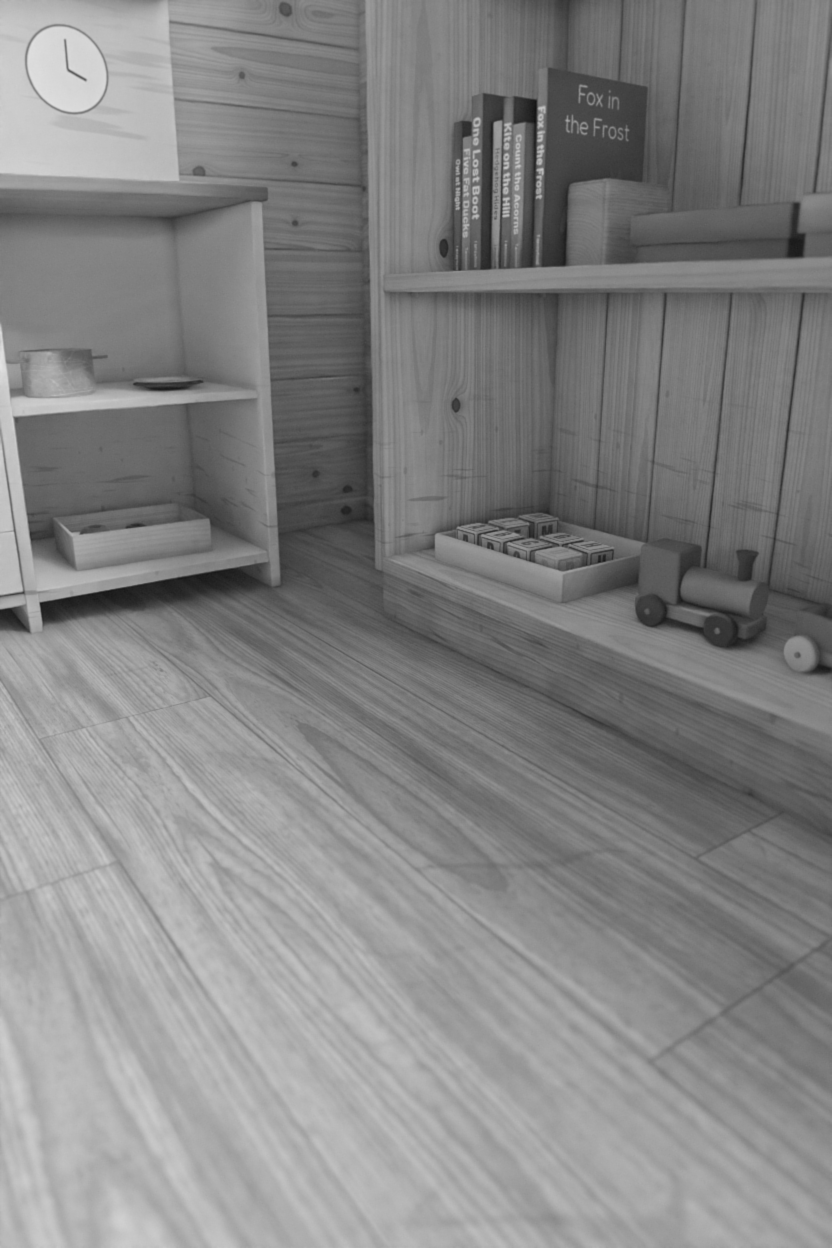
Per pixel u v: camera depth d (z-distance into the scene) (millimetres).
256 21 1423
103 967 587
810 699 764
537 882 675
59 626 1215
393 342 1115
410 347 1131
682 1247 405
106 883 674
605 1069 507
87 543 1260
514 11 1081
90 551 1266
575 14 1114
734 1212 421
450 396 1186
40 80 1259
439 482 1215
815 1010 546
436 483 1212
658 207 957
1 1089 492
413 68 1028
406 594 1188
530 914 639
